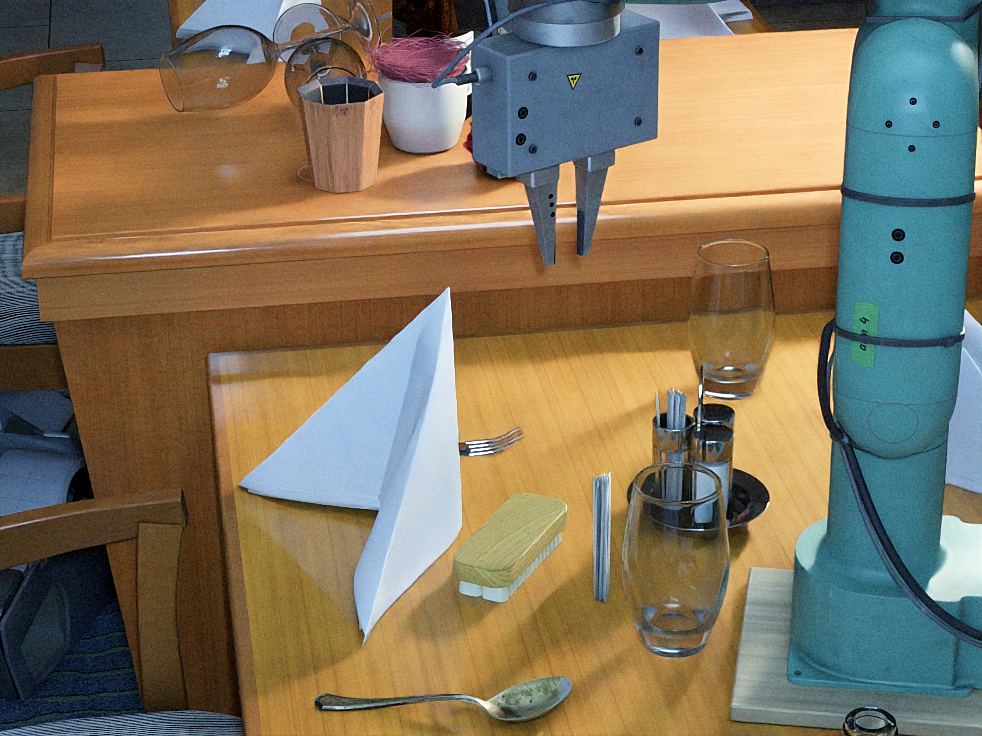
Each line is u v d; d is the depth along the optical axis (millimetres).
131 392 2305
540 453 2083
